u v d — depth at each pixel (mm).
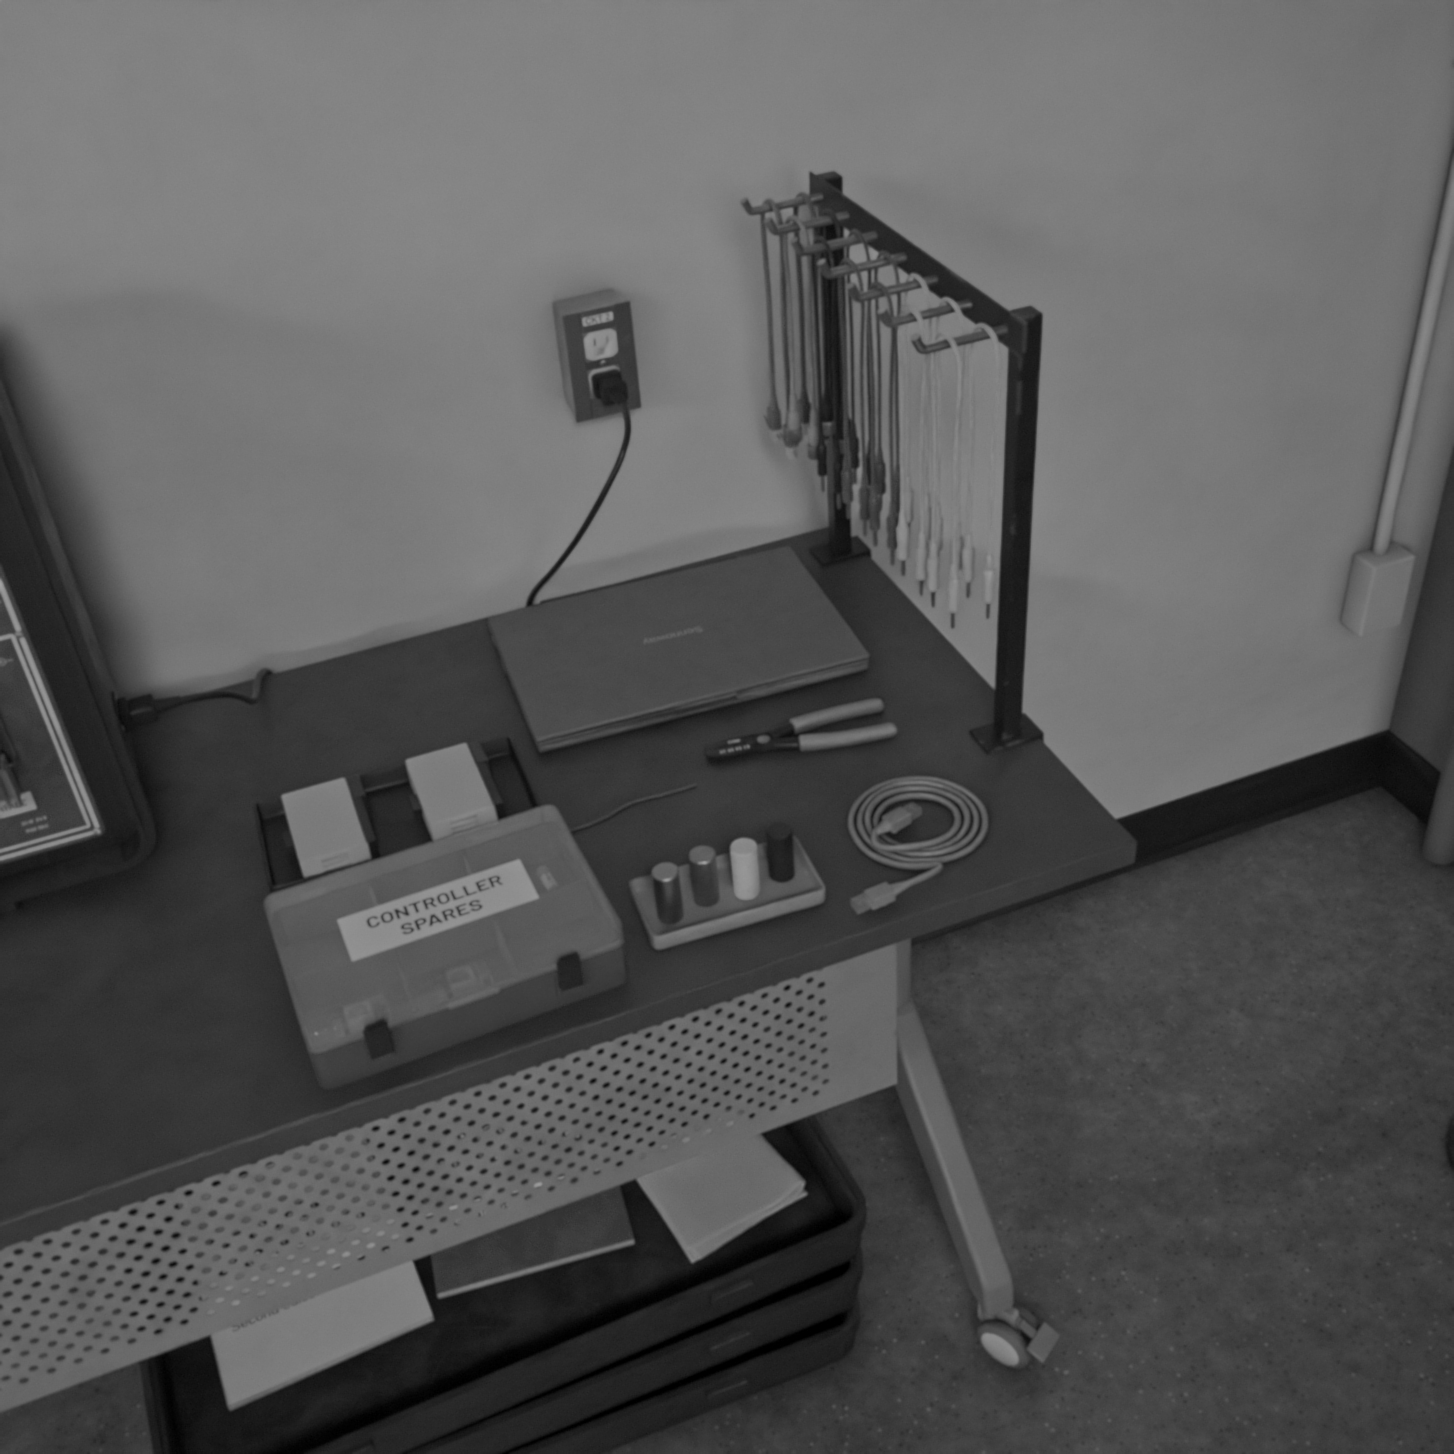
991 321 1287
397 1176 1468
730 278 1671
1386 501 2193
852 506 1888
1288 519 2166
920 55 1615
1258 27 1739
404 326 1572
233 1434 1637
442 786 1449
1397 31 1806
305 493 1629
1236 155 1818
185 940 1362
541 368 1649
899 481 1502
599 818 1446
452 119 1482
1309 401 2063
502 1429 1650
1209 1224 1945
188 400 1534
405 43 1432
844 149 1640
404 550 1705
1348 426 2112
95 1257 1385
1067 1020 2211
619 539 1796
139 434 1535
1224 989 2236
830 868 1378
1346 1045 2145
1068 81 1690
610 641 1636
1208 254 1878
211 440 1564
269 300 1511
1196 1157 2022
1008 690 1461
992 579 1374
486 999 1235
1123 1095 2105
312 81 1421
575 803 1470
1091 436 1963
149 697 1437
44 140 1369
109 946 1363
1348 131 1856
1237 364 1985
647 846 1416
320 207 1482
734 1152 1857
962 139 1682
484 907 1277
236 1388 1667
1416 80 1852
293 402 1573
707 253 1647
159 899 1405
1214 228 1861
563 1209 1812
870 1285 1910
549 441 1697
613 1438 1745
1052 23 1648
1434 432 2177
